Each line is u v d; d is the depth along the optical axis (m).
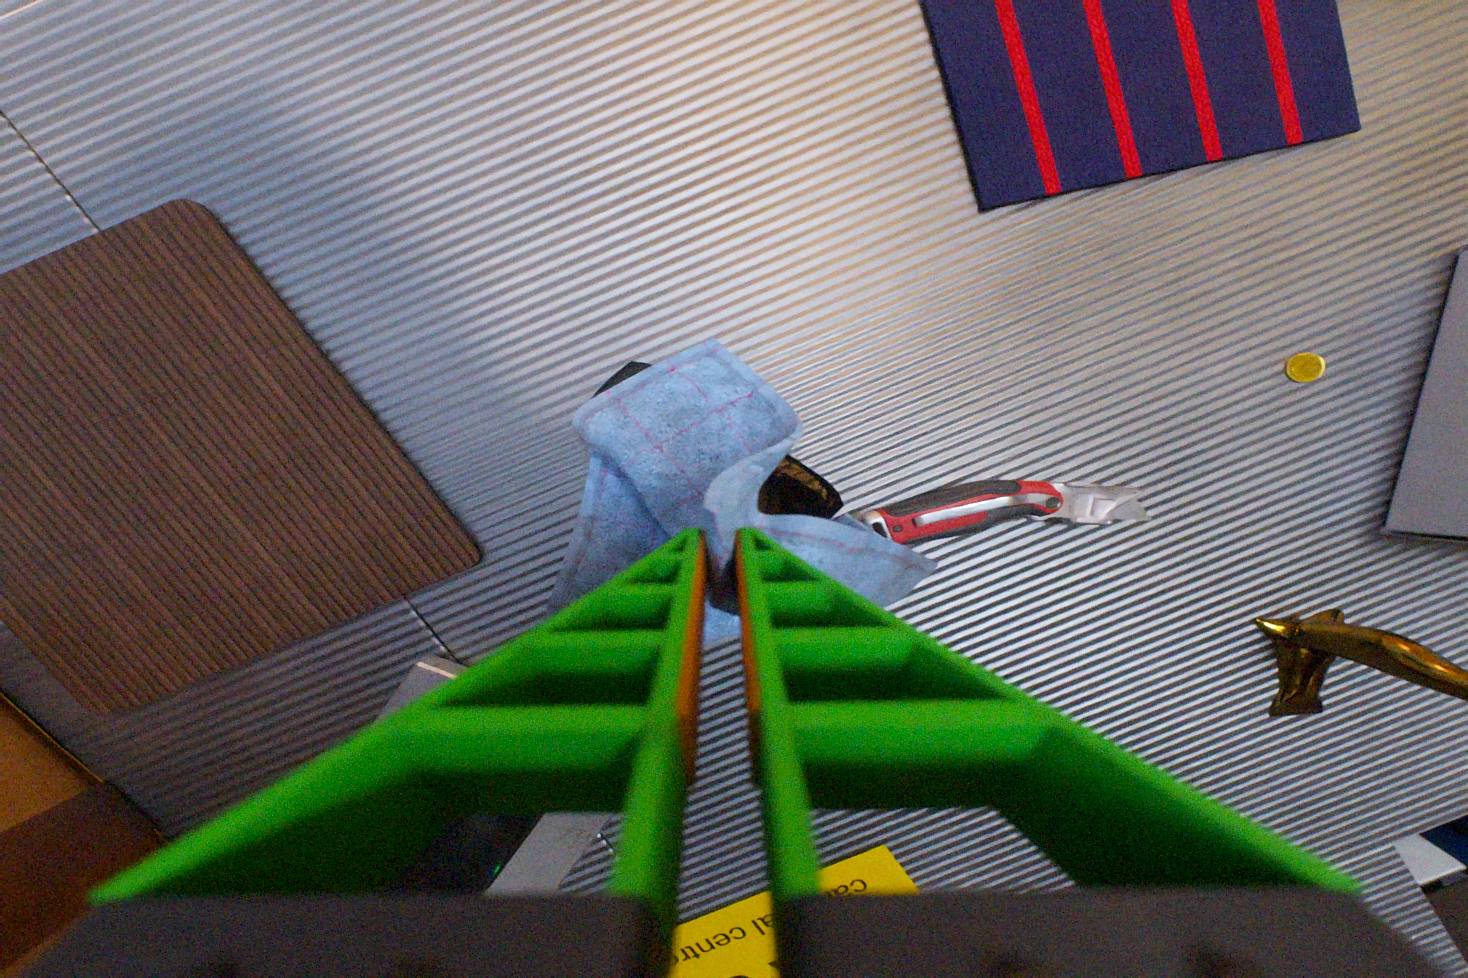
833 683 0.059
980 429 0.232
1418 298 0.231
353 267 0.218
